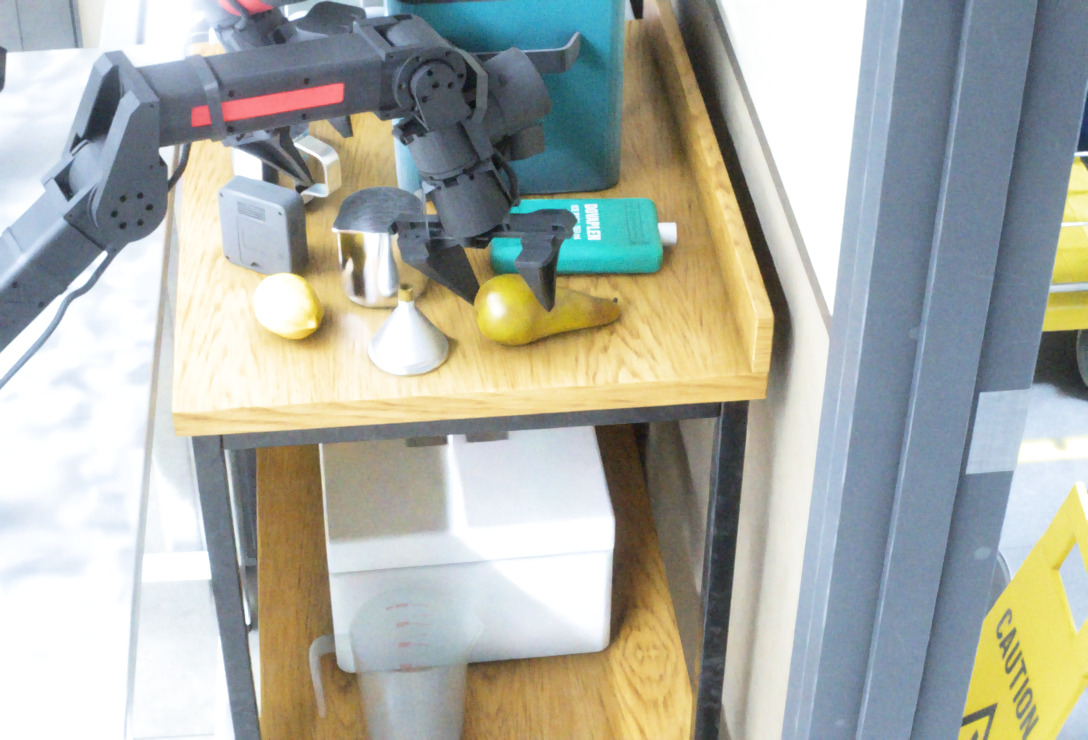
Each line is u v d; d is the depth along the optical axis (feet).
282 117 5.072
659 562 7.628
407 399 5.675
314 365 5.766
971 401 4.917
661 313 5.972
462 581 6.949
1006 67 4.327
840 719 5.662
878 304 4.749
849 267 4.870
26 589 5.107
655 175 6.533
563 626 7.151
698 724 6.733
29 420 5.618
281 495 7.884
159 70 4.952
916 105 4.414
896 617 5.363
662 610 7.435
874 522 5.193
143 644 8.951
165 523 8.758
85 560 5.193
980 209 4.557
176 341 5.845
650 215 6.190
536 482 7.000
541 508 6.900
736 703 7.028
